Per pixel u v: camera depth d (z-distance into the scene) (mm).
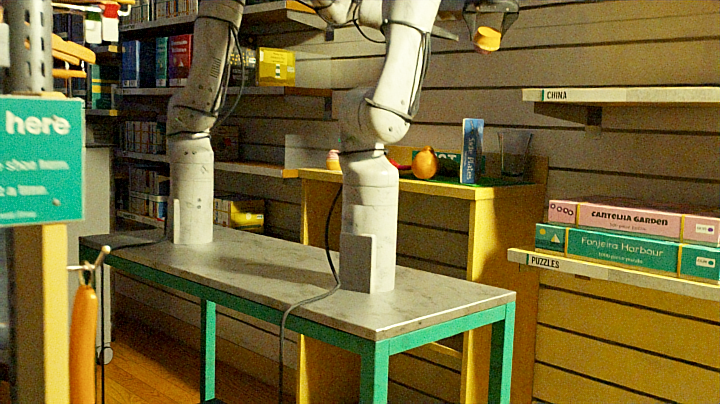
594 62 1667
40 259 689
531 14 1781
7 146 646
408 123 1131
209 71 1476
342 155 1150
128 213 2979
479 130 1677
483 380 1671
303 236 2019
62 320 703
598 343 1698
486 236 1618
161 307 3234
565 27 1716
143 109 3256
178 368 2801
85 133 3234
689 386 1549
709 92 1221
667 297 1573
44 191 674
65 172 686
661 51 1554
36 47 852
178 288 1281
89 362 755
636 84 1599
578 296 1729
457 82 1958
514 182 1732
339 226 2111
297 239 2475
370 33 2188
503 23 1617
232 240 1573
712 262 1224
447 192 1623
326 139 2361
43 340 695
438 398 2085
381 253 1138
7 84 852
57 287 696
